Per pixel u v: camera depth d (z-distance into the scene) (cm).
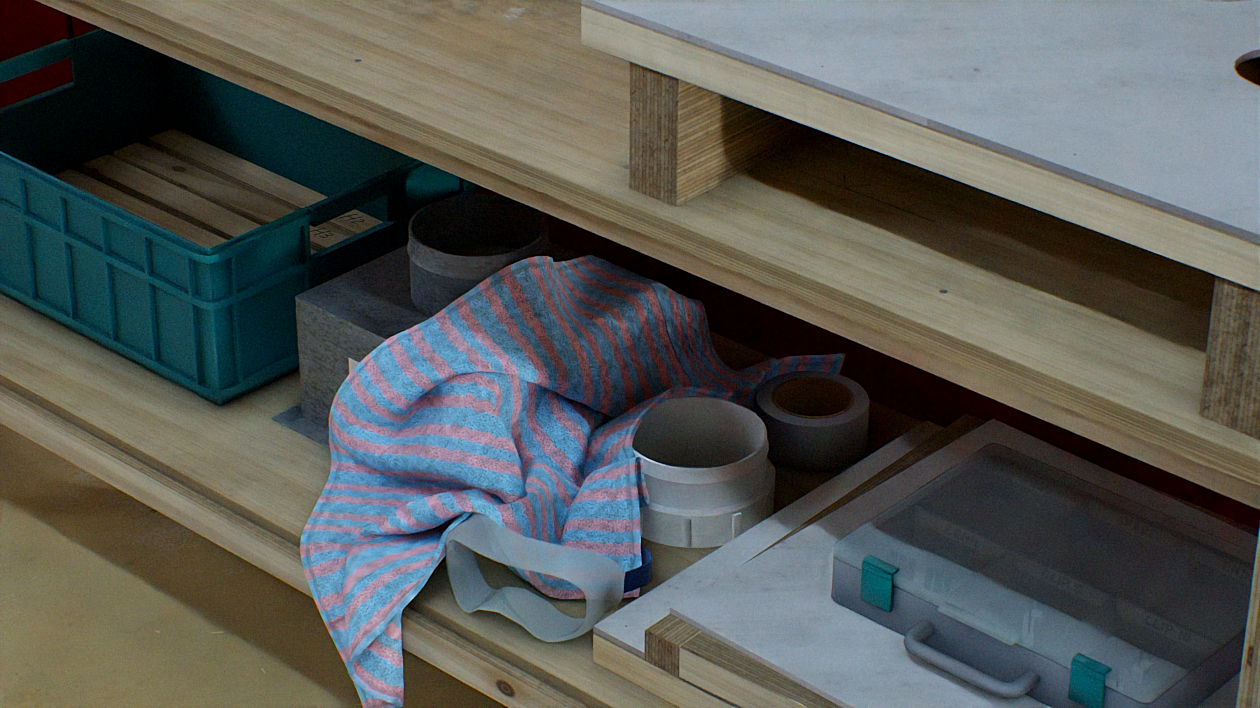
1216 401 175.9
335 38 228.2
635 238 207.7
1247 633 181.2
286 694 283.1
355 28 230.0
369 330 258.9
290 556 253.1
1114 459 263.2
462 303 257.0
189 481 261.8
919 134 183.7
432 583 246.6
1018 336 185.9
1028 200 179.6
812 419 261.8
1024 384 183.3
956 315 188.4
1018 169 179.2
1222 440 174.6
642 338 262.6
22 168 279.6
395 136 222.1
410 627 244.6
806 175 206.8
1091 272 193.9
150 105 318.1
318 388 267.3
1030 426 268.8
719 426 260.7
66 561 303.6
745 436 259.3
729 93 193.9
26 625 293.2
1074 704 217.3
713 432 261.3
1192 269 194.4
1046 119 182.7
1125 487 247.3
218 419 270.6
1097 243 197.7
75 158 312.4
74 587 299.4
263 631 292.6
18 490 315.9
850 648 226.0
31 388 275.4
